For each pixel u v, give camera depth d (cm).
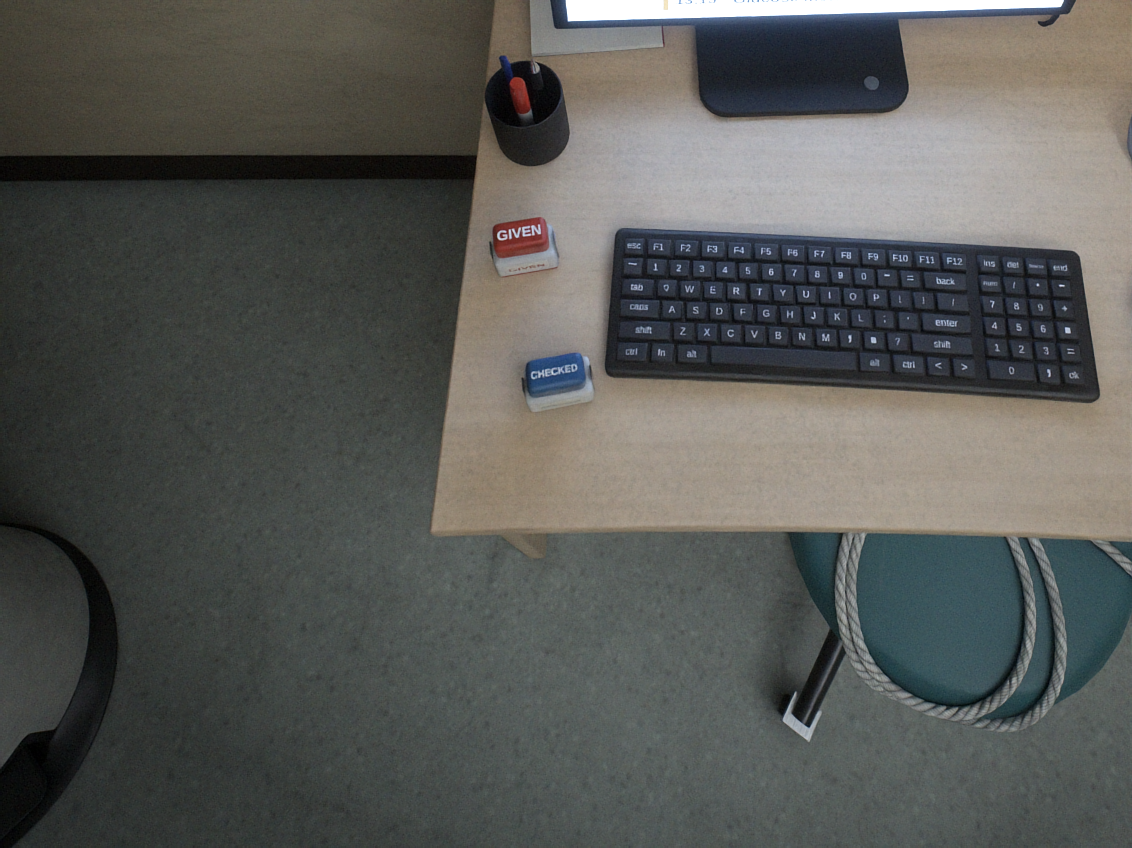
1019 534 93.1
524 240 95.1
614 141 108.2
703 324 97.6
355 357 169.4
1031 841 145.7
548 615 154.1
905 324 98.4
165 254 176.2
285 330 171.0
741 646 153.4
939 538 109.9
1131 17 118.0
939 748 149.4
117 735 147.0
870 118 110.7
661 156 107.6
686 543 158.9
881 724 150.2
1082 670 106.4
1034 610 106.9
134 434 163.5
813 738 149.1
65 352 168.7
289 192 181.8
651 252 100.2
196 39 141.0
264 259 176.3
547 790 145.4
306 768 145.7
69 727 146.1
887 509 93.1
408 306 173.4
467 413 95.2
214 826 143.0
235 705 148.6
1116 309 102.4
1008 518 93.3
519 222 95.9
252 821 143.3
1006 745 150.0
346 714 148.4
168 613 153.2
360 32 139.5
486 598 154.8
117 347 169.2
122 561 155.9
